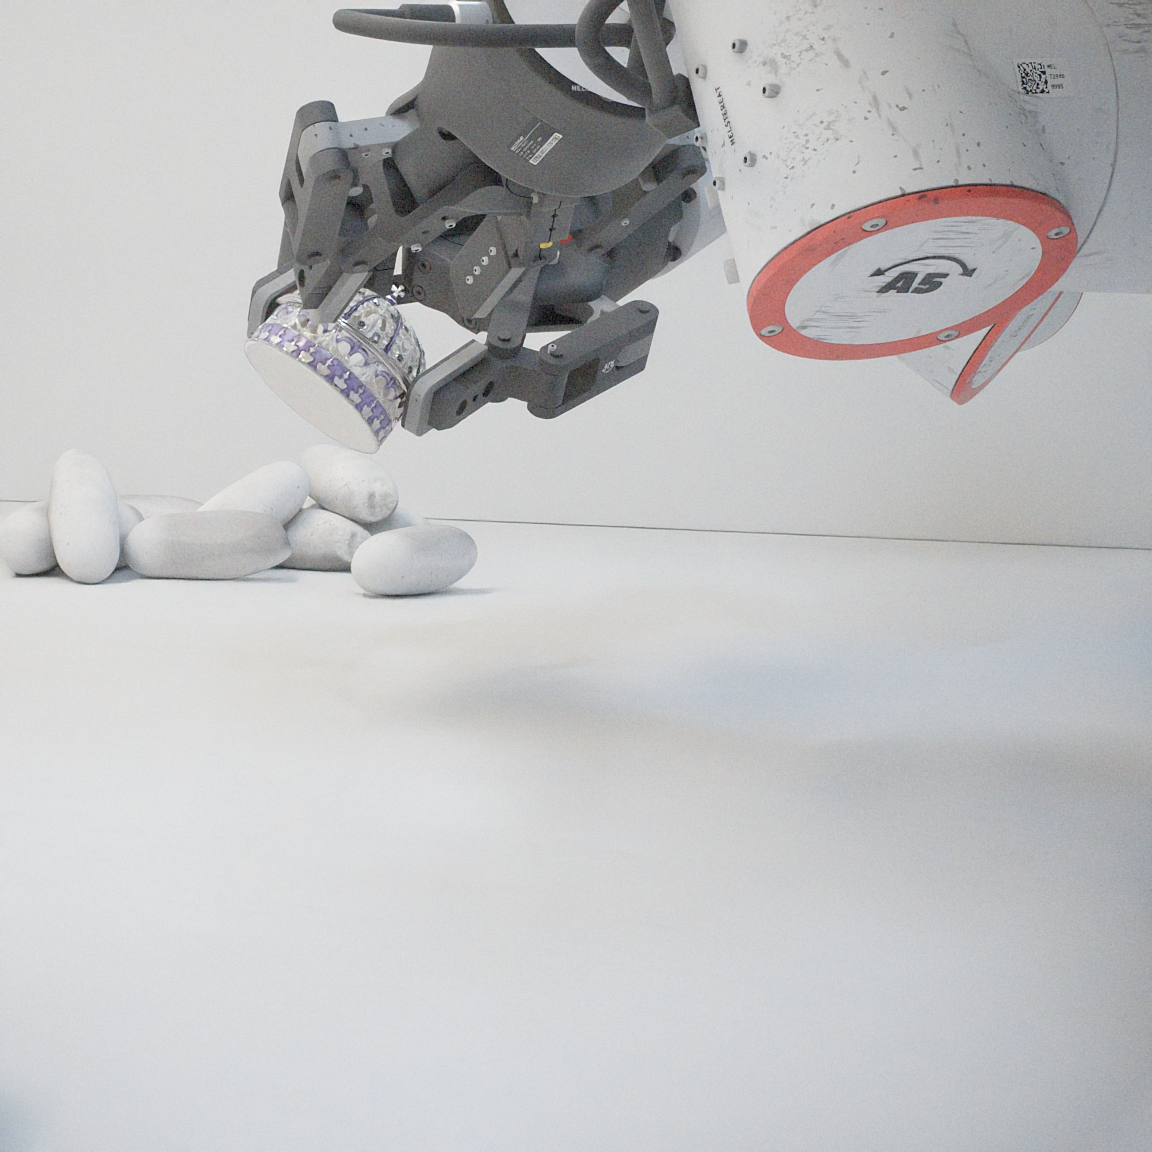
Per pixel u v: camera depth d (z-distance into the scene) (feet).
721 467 5.888
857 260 2.210
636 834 2.482
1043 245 2.243
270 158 6.045
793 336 2.314
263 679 3.420
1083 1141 1.593
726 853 2.407
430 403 3.233
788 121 2.213
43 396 6.163
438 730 3.052
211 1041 1.754
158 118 6.089
